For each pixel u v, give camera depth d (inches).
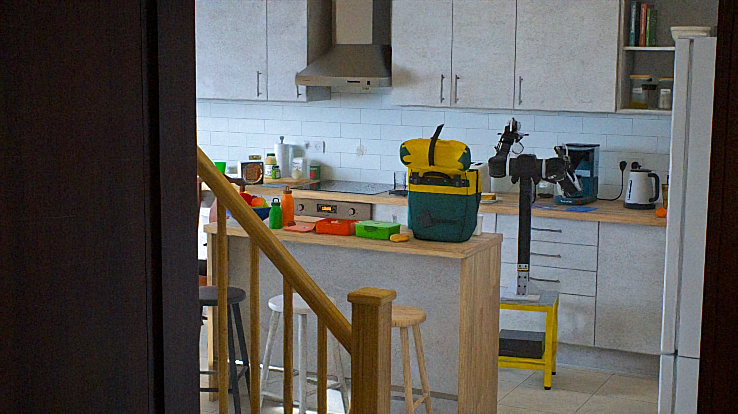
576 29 248.32
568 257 245.51
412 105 270.62
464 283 195.69
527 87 255.11
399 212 262.86
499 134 253.90
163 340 75.75
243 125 306.29
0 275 61.23
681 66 157.06
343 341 113.23
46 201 63.84
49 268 64.46
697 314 160.38
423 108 281.33
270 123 302.28
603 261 242.05
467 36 260.13
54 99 63.77
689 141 157.87
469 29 259.70
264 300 222.33
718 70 57.16
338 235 207.10
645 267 238.05
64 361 66.13
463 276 195.60
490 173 236.28
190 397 79.09
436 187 200.11
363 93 288.44
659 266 236.67
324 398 115.98
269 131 302.75
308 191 272.37
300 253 217.15
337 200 268.24
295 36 280.86
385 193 269.98
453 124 278.19
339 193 269.20
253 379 119.47
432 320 206.04
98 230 67.84
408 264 206.83
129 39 68.96
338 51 276.74
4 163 60.86
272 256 115.82
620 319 241.95
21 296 62.71
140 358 72.26
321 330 114.84
